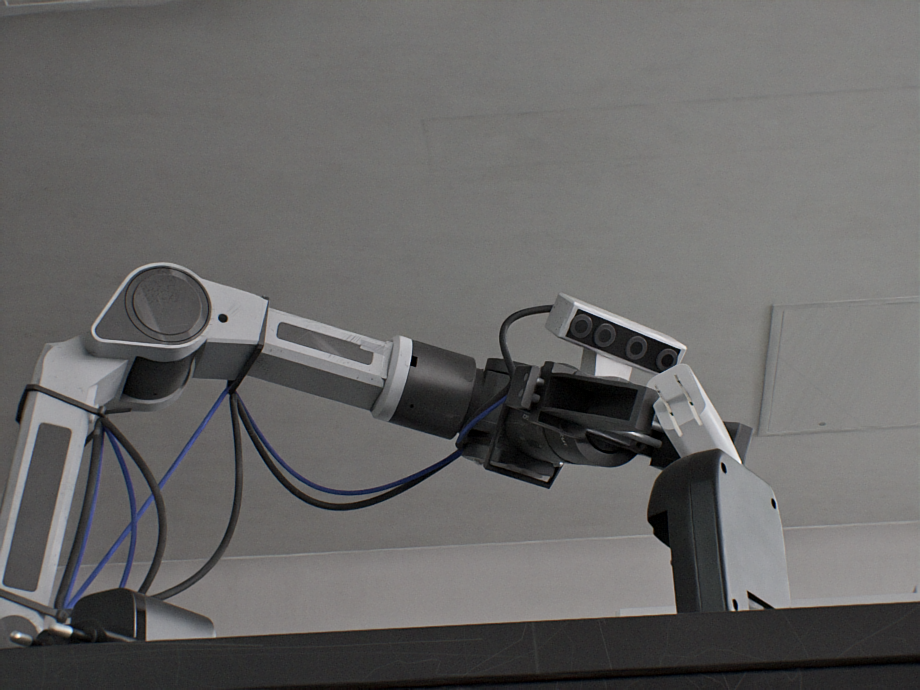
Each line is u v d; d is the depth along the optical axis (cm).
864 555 515.7
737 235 391.2
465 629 59.8
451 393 126.0
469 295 409.4
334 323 418.4
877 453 482.0
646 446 119.2
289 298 408.6
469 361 127.8
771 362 438.3
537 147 362.4
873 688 58.1
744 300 414.1
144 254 391.9
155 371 121.3
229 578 526.7
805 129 359.5
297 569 526.4
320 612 519.6
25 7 317.6
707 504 68.9
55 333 419.2
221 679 59.6
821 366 440.7
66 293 404.6
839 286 410.0
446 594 519.4
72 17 325.7
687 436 107.3
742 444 111.7
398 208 379.4
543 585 518.5
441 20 328.9
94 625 66.0
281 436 465.5
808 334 427.5
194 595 525.0
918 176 374.1
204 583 526.5
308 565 526.8
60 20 326.3
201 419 456.6
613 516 511.7
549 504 504.0
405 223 384.2
